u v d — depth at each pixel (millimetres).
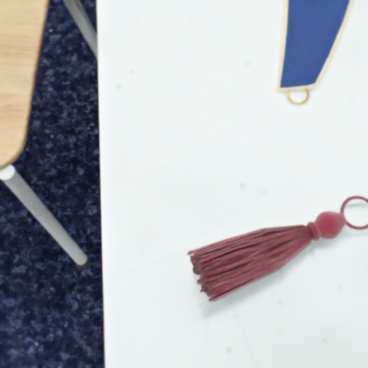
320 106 699
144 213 674
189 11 731
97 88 1563
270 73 710
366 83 704
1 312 1435
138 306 650
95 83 1567
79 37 1599
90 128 1538
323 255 658
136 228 670
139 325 645
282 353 635
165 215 673
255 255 624
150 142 693
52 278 1451
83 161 1518
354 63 710
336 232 646
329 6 722
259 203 674
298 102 696
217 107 701
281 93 703
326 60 707
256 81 708
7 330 1424
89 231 1476
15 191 1083
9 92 1068
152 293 653
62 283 1448
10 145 1045
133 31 727
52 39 1599
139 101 705
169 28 726
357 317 642
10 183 1056
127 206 676
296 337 639
